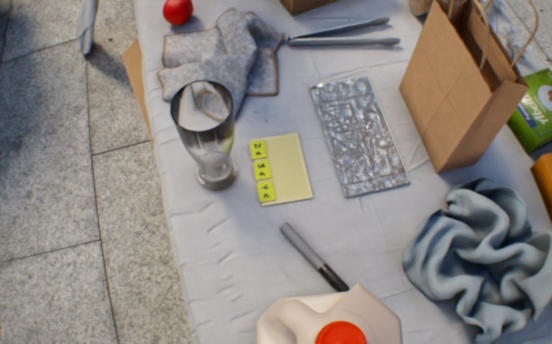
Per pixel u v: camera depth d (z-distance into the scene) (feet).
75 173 5.060
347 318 1.284
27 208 4.806
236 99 2.502
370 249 2.150
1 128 5.351
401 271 2.095
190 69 2.485
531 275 1.872
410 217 2.236
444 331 1.945
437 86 2.137
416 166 2.382
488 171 2.377
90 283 4.420
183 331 4.232
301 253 2.134
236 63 2.506
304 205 2.258
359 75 2.680
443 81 2.078
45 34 6.209
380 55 2.767
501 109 1.935
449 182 2.338
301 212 2.239
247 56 2.516
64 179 5.015
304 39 2.737
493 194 2.169
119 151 5.225
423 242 2.011
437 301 2.020
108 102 5.576
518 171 2.381
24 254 4.523
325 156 2.399
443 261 2.076
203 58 2.698
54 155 5.171
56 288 4.361
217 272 2.076
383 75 2.687
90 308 4.284
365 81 2.641
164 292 4.423
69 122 5.414
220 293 2.027
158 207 4.890
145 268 4.540
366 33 2.859
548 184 2.223
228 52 2.653
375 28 2.886
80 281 4.422
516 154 2.437
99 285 4.416
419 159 2.404
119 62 5.912
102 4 6.516
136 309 4.316
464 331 1.942
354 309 1.327
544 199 2.274
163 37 2.804
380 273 2.090
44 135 5.310
